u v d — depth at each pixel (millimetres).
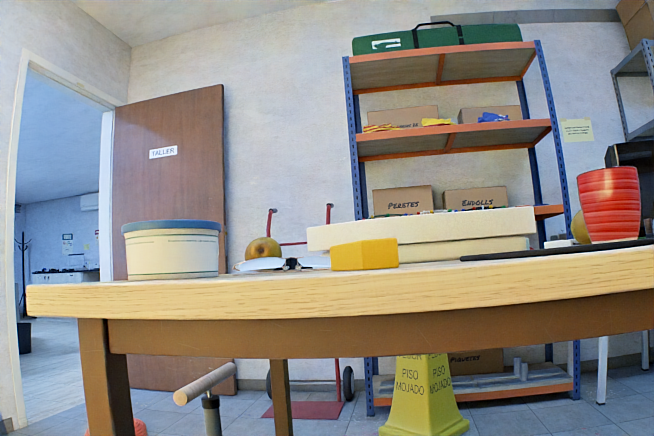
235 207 2677
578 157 2288
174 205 2599
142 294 314
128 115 2740
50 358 3426
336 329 327
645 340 1974
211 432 788
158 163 2652
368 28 2613
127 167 2700
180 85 2847
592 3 2330
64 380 2682
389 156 2508
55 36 2152
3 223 1787
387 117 2365
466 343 306
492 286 266
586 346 2184
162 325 356
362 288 282
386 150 2426
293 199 2607
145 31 2792
